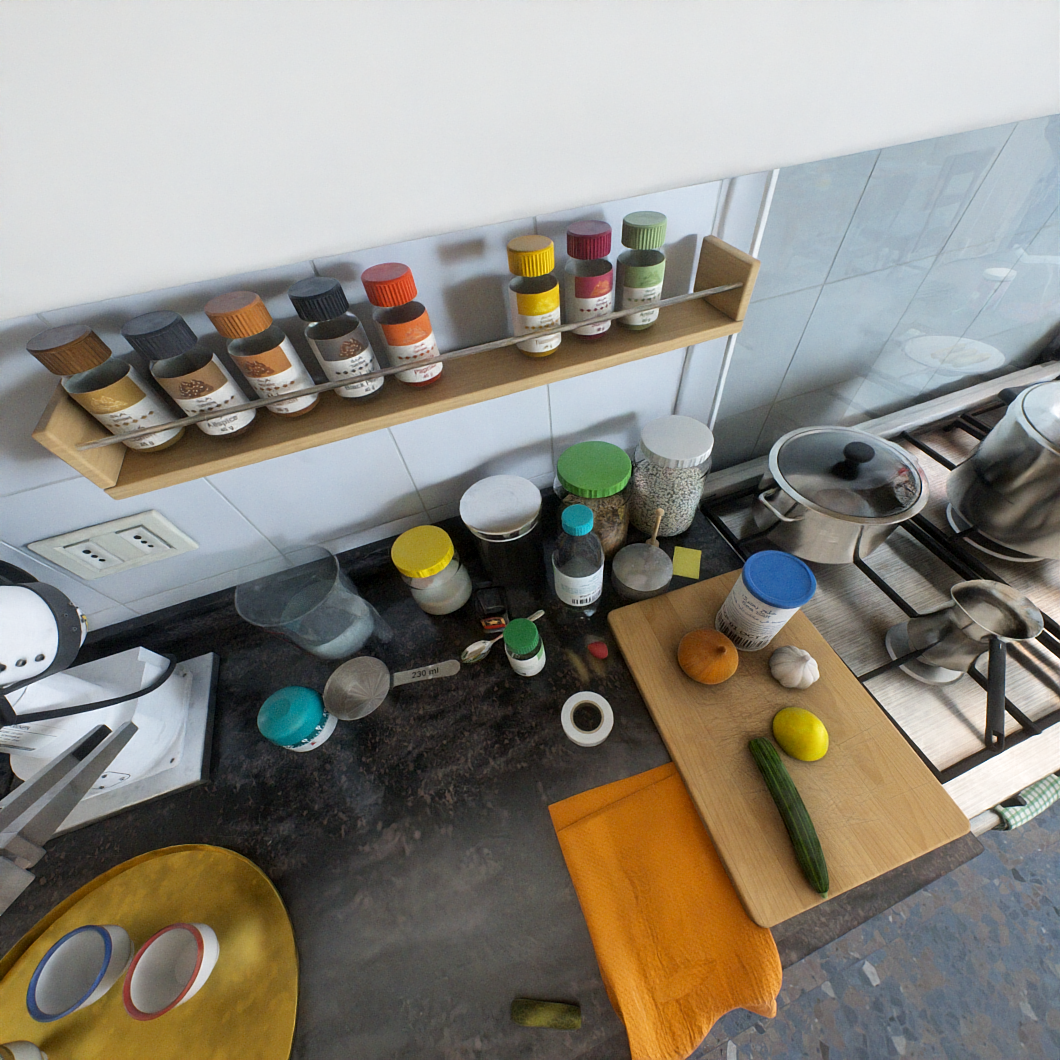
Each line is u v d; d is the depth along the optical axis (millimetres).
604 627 627
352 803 510
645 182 110
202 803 518
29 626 341
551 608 650
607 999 402
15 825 341
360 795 514
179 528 525
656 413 676
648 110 96
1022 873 1112
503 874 462
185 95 71
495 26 78
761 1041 964
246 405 362
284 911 450
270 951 432
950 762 545
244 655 631
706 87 96
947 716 577
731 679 551
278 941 436
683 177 113
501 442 606
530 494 584
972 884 1104
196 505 511
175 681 568
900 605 635
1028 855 1133
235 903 456
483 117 86
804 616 598
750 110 104
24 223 76
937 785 471
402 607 665
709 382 666
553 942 428
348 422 406
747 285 446
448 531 676
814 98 107
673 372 625
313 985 418
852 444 618
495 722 556
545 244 377
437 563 557
